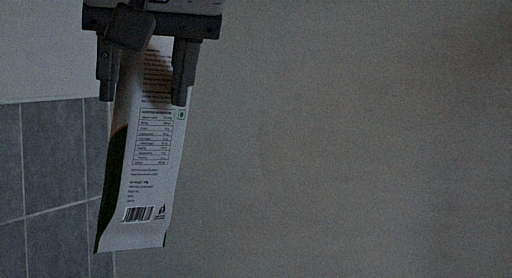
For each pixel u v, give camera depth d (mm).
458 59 1154
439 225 1180
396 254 1205
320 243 1246
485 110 1146
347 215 1228
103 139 1328
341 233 1233
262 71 1260
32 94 1172
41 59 1190
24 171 1145
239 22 1267
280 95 1252
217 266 1309
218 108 1290
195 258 1322
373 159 1208
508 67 1131
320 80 1228
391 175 1200
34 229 1165
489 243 1156
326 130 1230
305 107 1239
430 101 1172
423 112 1177
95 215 1307
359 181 1218
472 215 1162
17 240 1130
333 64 1219
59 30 1230
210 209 1307
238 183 1287
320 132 1234
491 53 1137
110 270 1349
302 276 1260
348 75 1212
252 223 1283
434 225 1182
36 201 1169
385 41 1189
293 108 1246
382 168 1204
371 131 1206
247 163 1279
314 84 1232
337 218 1233
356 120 1213
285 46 1244
